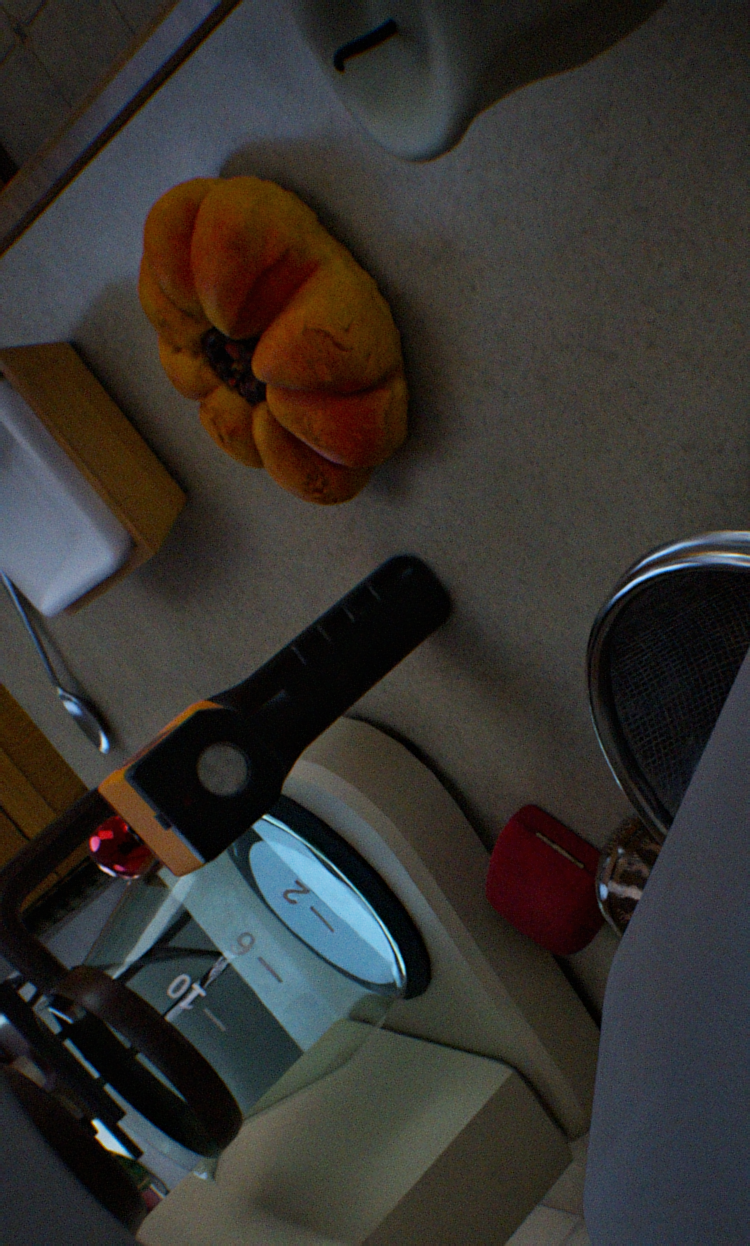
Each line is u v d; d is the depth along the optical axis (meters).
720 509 0.454
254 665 0.727
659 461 0.457
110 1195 0.637
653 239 0.402
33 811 2.259
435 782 0.672
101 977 0.667
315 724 0.547
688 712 0.460
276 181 0.482
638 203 0.397
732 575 0.438
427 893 0.675
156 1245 0.758
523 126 0.404
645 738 0.457
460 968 0.704
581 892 0.625
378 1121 0.750
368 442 0.499
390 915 0.706
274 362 0.477
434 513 0.549
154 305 0.506
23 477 0.686
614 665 0.437
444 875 0.675
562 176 0.407
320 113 0.449
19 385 0.605
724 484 0.446
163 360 0.526
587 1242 0.936
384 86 0.276
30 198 0.577
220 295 0.475
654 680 0.447
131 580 0.750
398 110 0.274
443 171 0.433
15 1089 0.636
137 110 0.505
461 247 0.449
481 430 0.500
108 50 1.960
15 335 0.658
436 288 0.468
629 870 0.580
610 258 0.415
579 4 0.267
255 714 0.526
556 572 0.526
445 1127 0.720
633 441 0.458
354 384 0.481
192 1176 0.792
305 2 0.268
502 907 0.655
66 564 0.705
